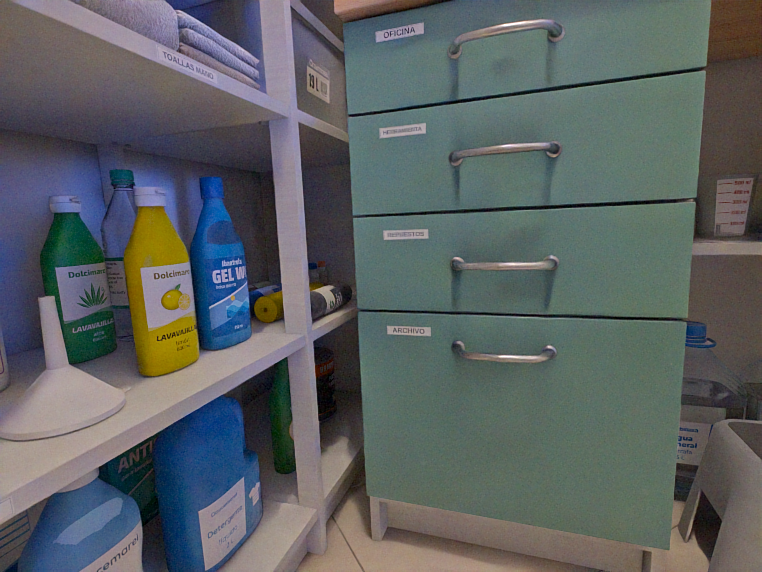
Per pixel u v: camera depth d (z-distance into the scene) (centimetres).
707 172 89.6
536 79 54.7
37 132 64.7
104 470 64.1
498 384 62.8
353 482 94.4
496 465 65.0
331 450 91.1
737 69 85.3
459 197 60.3
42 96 48.3
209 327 59.6
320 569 70.9
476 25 56.0
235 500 62.7
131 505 47.2
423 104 59.8
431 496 69.5
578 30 52.4
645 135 51.9
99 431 37.2
